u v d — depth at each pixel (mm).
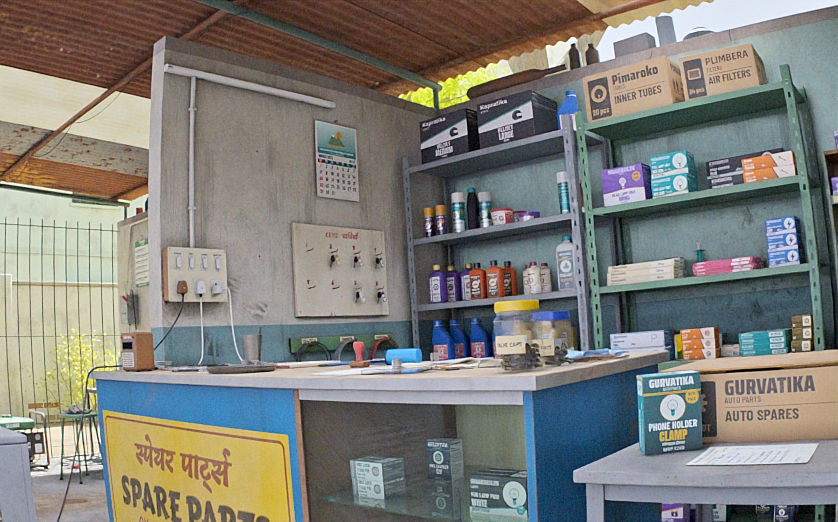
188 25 3224
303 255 3057
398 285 3515
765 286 2711
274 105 3037
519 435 1760
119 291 6462
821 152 2346
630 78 2809
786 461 894
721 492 909
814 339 2245
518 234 3531
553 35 3501
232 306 2773
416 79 3849
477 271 3344
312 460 1514
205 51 2778
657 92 2724
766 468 880
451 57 3775
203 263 2625
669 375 1107
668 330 2750
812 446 961
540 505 1121
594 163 3270
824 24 2518
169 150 2617
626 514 1361
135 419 2030
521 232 3464
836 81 2496
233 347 2754
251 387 1625
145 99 4141
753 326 2740
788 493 843
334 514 1540
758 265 2524
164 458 1908
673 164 2701
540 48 3654
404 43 3597
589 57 3306
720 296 2845
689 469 954
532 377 1107
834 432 990
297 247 3037
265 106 2999
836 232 2340
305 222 3109
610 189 2917
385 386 1313
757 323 2729
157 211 2578
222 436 1704
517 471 1304
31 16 2929
